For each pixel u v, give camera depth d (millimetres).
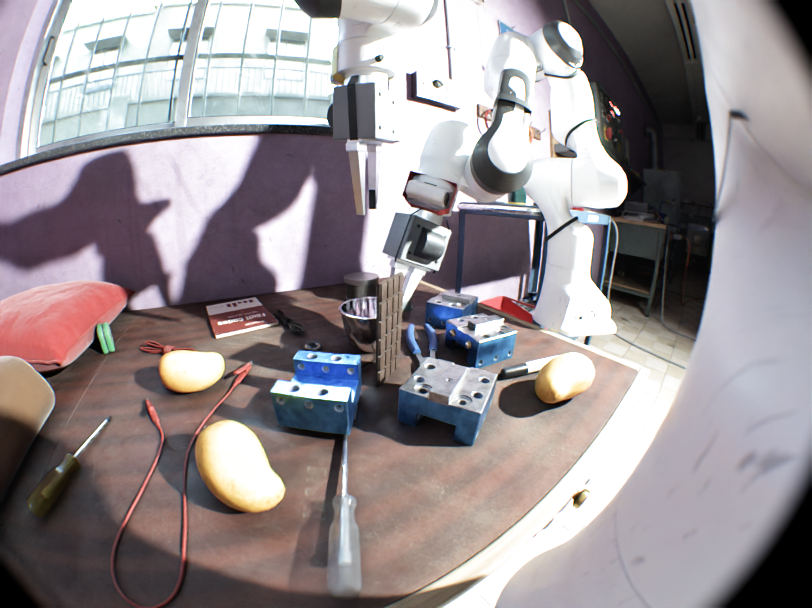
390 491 224
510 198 856
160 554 108
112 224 563
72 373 299
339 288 895
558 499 183
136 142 551
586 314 535
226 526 161
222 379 391
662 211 2717
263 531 166
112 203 552
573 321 543
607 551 53
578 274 531
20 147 351
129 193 575
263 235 804
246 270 798
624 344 1383
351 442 292
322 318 657
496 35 1076
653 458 59
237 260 779
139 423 255
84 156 468
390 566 144
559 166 516
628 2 1333
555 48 408
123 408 271
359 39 301
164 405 304
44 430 161
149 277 650
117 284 598
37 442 137
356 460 265
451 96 967
